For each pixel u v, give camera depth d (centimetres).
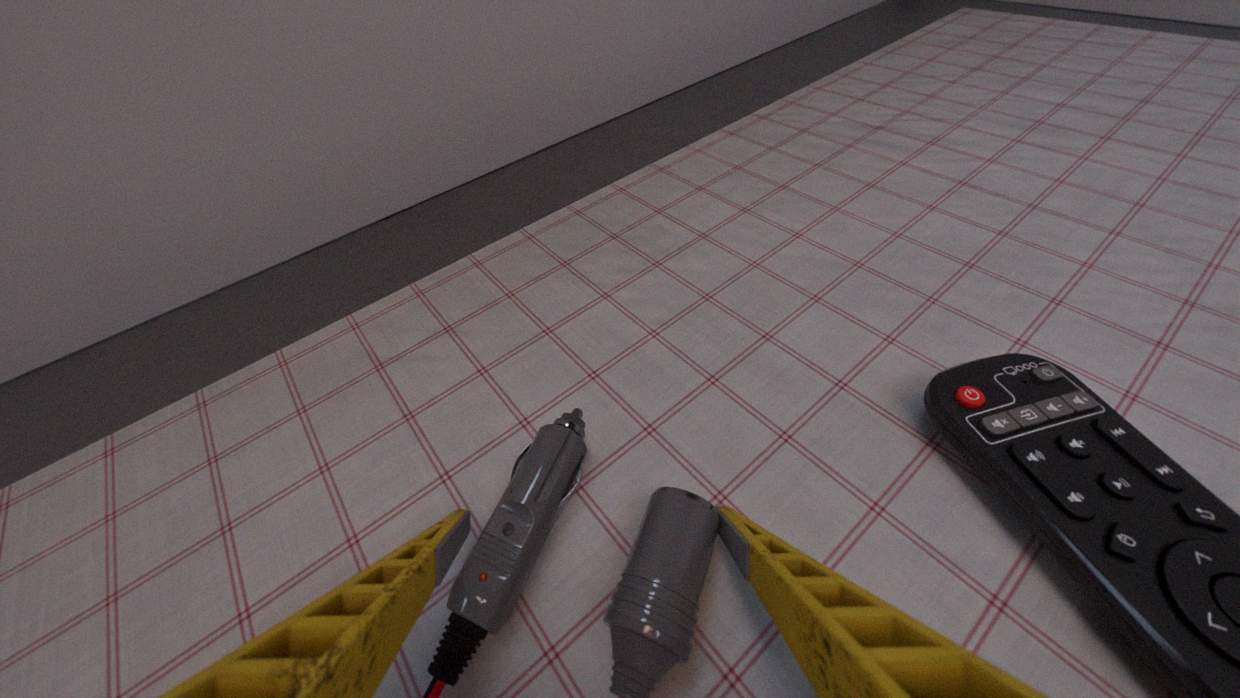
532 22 30.4
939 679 7.3
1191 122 30.3
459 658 12.7
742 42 43.4
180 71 21.6
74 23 18.9
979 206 26.3
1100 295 21.1
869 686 6.9
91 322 24.6
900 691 6.5
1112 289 21.2
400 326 23.9
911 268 23.4
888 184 28.6
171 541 17.1
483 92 30.9
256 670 7.2
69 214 21.9
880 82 38.8
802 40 47.8
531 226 29.0
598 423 18.9
